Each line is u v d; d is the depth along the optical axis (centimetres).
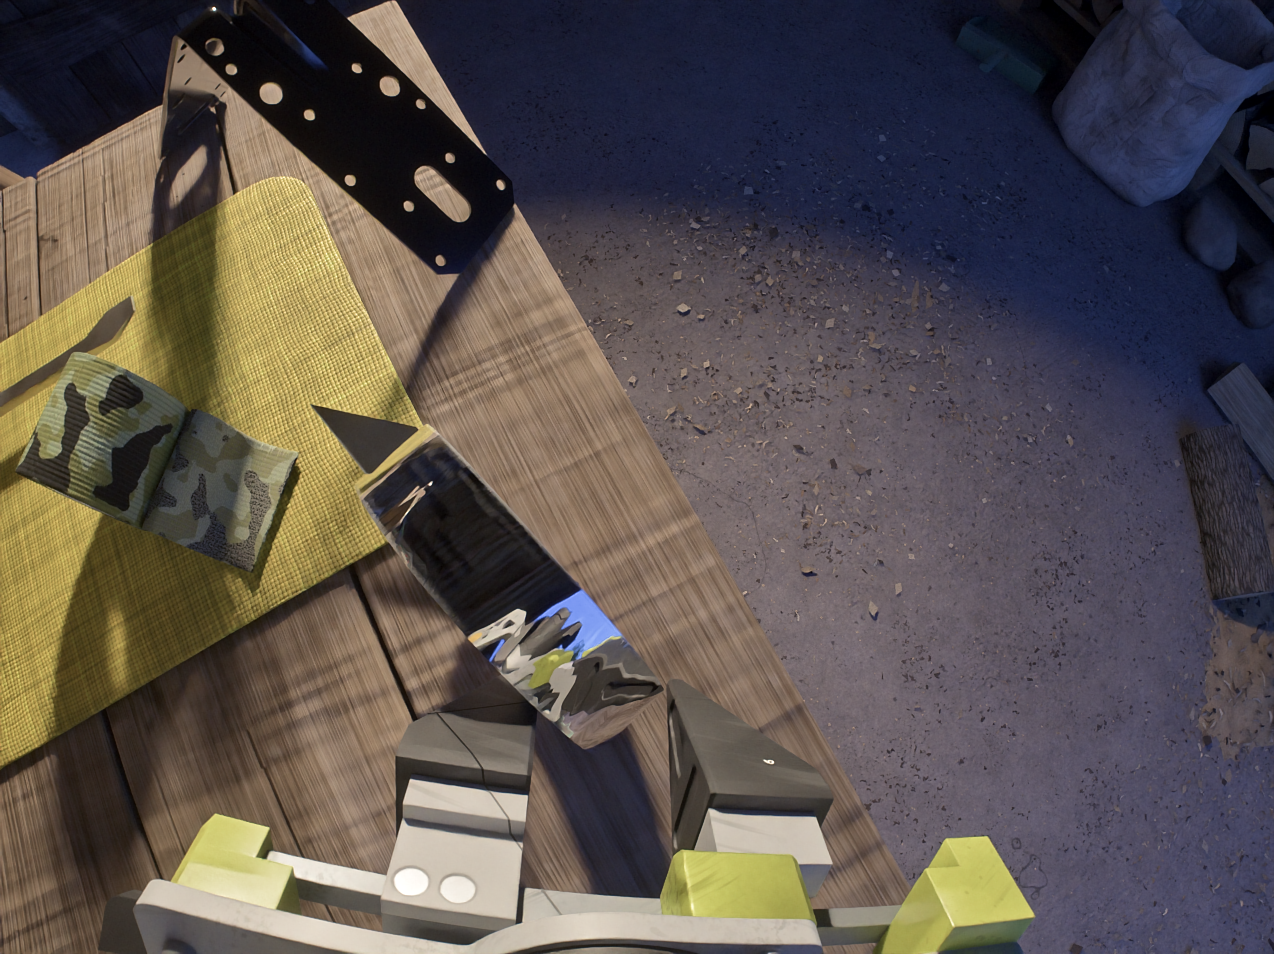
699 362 117.6
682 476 110.6
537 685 14.4
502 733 13.6
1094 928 85.7
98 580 23.3
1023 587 105.2
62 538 23.8
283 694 22.5
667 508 25.2
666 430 113.2
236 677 22.6
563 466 25.7
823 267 125.1
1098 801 92.9
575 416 26.4
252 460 25.0
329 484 25.0
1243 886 87.0
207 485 23.5
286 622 23.4
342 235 29.3
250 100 21.9
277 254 28.6
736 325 120.3
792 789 13.1
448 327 27.7
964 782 94.6
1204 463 108.7
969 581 105.5
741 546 106.9
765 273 124.3
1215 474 106.8
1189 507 110.5
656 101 139.4
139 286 28.1
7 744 20.8
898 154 136.3
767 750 14.8
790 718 22.8
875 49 148.9
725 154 134.3
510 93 139.8
